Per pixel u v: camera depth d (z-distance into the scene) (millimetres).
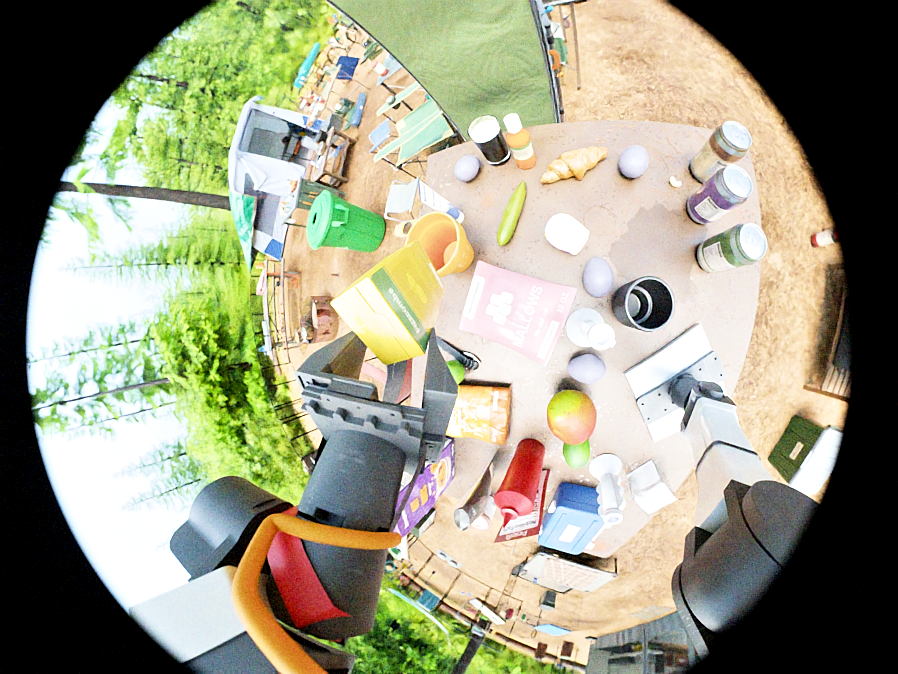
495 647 1954
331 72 1193
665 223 195
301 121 2306
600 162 233
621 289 235
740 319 128
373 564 55
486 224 410
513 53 137
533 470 329
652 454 257
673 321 223
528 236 364
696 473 78
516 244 383
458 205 439
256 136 2677
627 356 288
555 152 277
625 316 217
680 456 214
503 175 357
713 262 133
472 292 428
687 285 195
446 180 441
